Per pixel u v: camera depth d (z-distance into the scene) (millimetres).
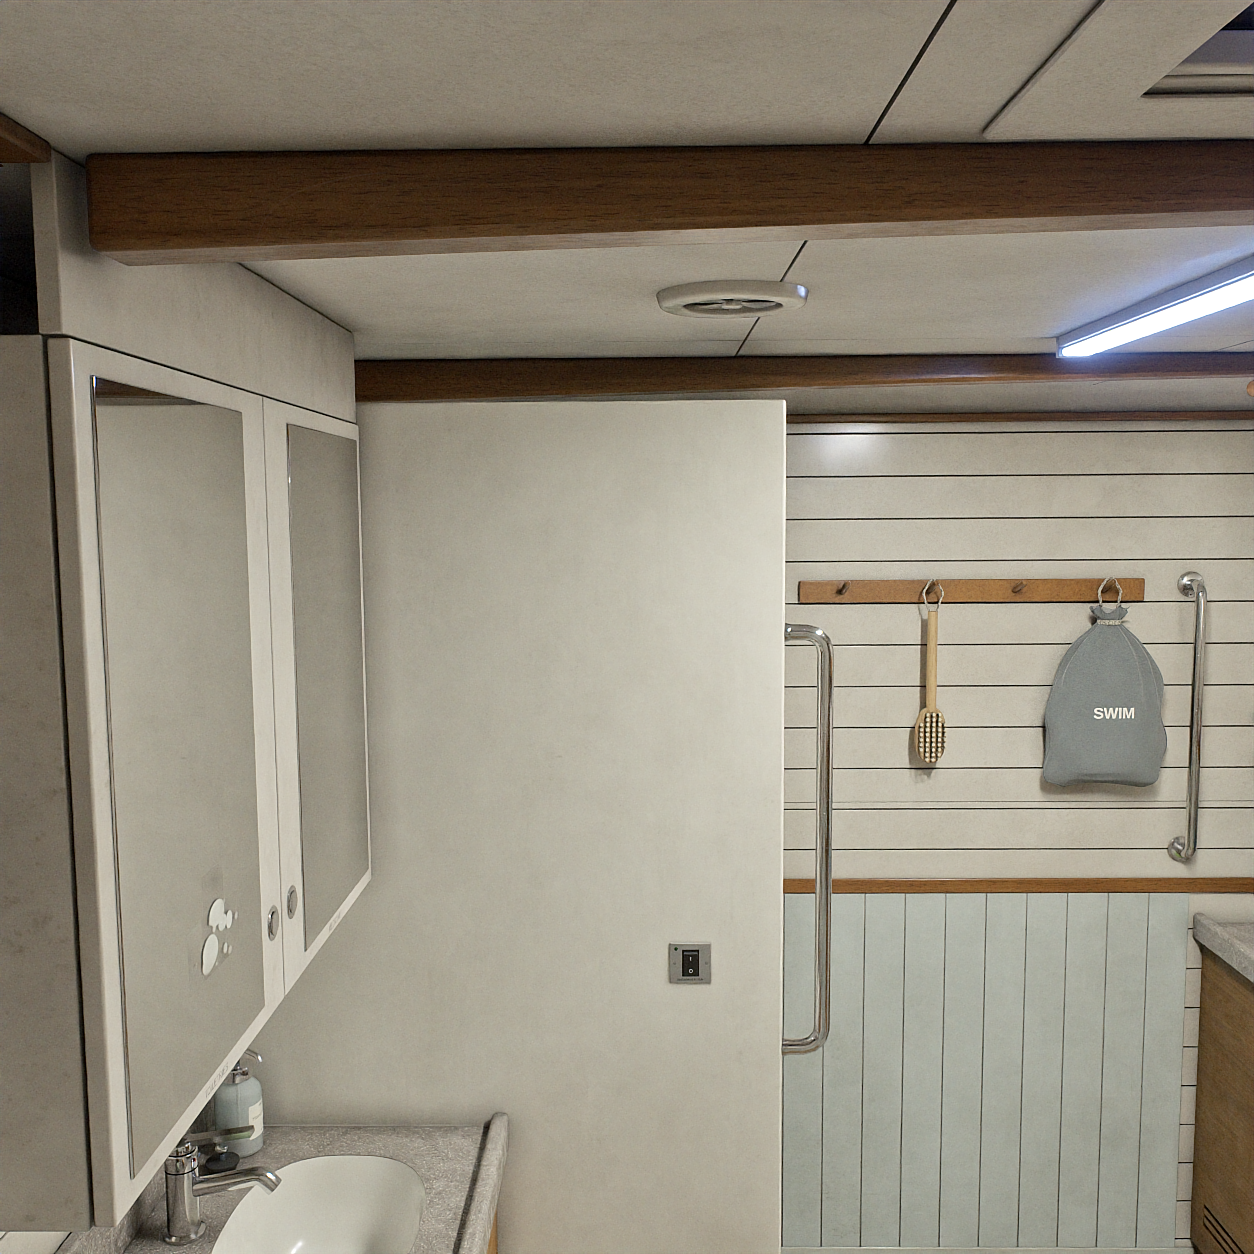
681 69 712
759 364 2041
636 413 1748
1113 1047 2781
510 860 1818
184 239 871
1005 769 2724
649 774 1802
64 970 910
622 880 1819
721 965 1830
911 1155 2815
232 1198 1668
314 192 866
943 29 656
